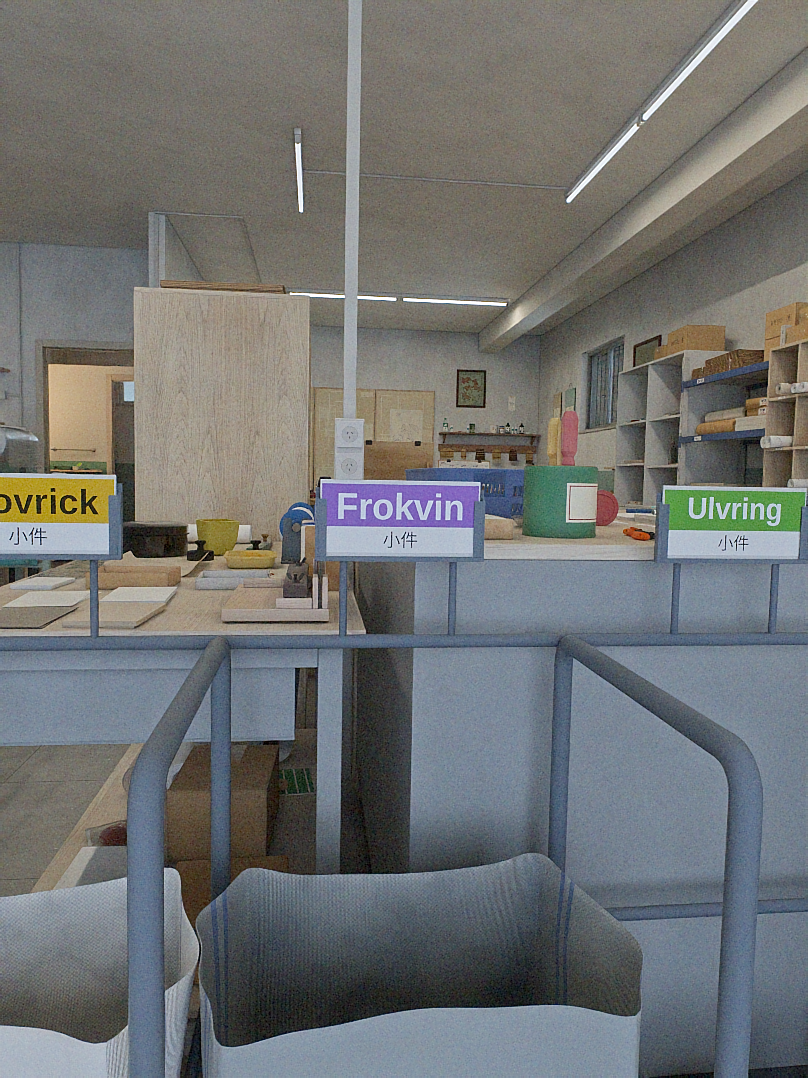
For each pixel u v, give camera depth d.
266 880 0.892
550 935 0.918
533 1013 0.669
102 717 1.070
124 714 1.074
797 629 1.105
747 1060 0.581
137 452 2.376
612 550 1.063
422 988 0.916
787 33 3.295
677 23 3.238
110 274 6.649
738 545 0.997
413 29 3.319
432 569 1.034
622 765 1.089
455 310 8.858
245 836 1.542
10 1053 0.635
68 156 4.731
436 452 10.229
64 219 5.919
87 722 1.068
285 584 1.065
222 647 0.879
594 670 0.859
